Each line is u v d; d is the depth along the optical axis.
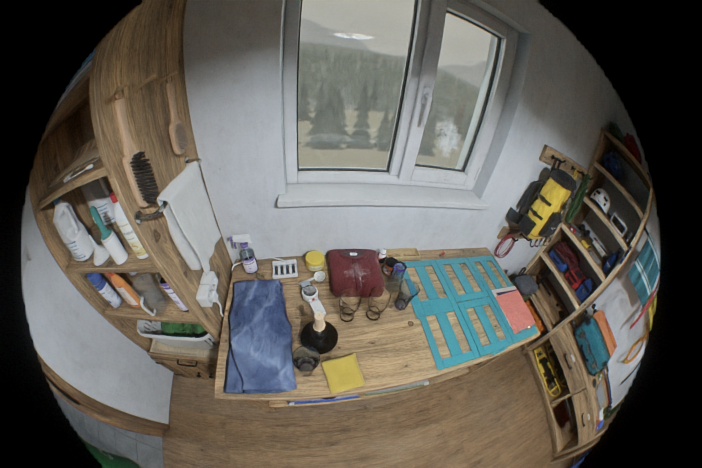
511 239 1.332
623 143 0.462
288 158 0.855
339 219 1.020
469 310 0.971
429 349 0.827
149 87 0.320
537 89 0.572
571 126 0.679
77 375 0.389
